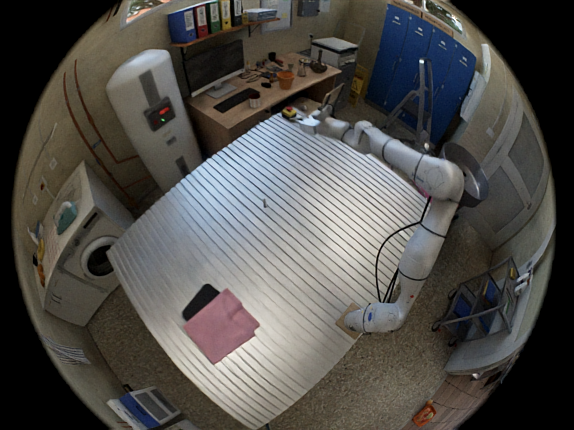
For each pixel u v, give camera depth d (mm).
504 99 662
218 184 1124
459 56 1101
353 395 1253
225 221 1033
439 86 1700
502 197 1352
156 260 931
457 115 2064
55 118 568
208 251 964
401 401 1160
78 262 1019
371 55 2421
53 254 750
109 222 1164
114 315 1438
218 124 1434
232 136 1498
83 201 937
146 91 912
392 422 1038
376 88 2429
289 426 1120
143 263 931
